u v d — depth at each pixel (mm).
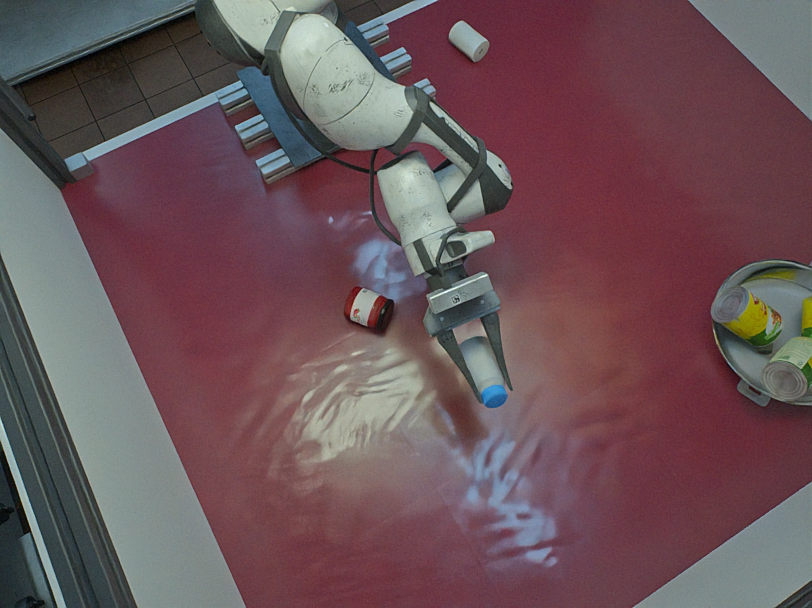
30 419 620
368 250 1306
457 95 1450
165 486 993
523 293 1265
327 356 1223
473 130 1413
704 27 1513
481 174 956
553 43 1502
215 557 1046
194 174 1382
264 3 787
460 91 1454
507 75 1469
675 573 1071
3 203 969
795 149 1381
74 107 2529
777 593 733
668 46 1494
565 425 1166
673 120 1415
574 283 1272
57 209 1263
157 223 1338
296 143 1352
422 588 1068
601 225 1319
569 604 1056
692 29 1512
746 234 1306
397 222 947
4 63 2323
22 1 2435
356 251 1306
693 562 1077
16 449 608
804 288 1241
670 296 1258
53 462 603
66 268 1106
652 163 1374
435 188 939
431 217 929
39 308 880
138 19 2392
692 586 960
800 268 1225
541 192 1351
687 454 1143
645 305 1252
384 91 849
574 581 1069
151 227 1334
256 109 1444
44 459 613
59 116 2513
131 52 2630
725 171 1363
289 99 830
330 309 1259
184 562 896
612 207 1335
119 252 1314
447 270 937
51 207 1227
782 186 1347
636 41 1501
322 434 1167
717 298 1189
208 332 1245
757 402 1124
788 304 1240
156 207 1352
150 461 988
